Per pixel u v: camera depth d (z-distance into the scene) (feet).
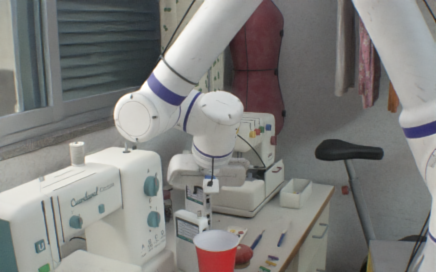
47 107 3.805
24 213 2.087
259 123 4.545
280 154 6.934
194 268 3.208
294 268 4.066
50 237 2.239
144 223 2.929
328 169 6.635
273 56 5.793
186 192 4.045
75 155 2.736
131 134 2.862
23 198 2.196
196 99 3.256
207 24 2.632
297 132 6.731
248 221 4.213
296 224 4.104
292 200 4.466
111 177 2.691
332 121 6.450
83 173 2.611
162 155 5.374
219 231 3.125
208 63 2.779
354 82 5.767
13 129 3.476
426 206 6.073
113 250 2.939
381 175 6.287
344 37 4.849
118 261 2.933
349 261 6.790
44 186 2.382
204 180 3.524
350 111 6.297
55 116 3.899
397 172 6.170
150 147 5.125
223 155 3.390
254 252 3.592
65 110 4.124
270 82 5.833
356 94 6.205
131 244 2.867
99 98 4.557
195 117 3.225
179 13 4.769
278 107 5.924
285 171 6.958
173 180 3.678
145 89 2.880
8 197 2.210
